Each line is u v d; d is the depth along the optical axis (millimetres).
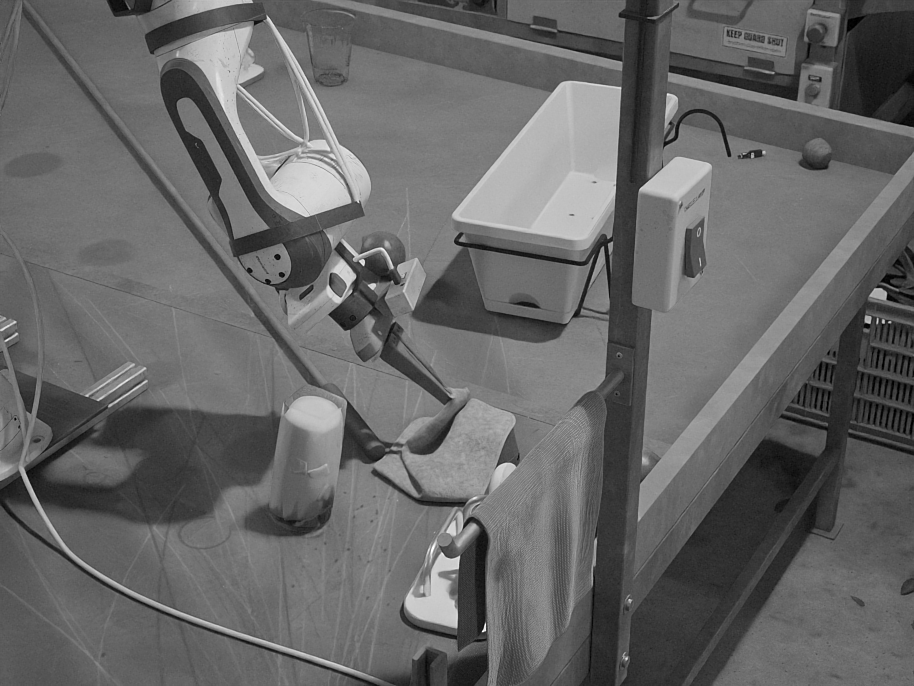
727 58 3625
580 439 1392
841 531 2942
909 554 2885
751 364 1942
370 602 1678
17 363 2081
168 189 2482
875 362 3099
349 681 1578
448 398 1860
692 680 2372
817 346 2146
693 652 2392
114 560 1738
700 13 3610
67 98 2832
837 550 2895
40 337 1783
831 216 2435
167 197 2495
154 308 2202
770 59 3574
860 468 3109
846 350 2746
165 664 1598
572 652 1604
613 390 1479
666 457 1777
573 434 1382
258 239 1636
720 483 1910
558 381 2042
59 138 2686
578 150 2489
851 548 2900
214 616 1660
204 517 1802
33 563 1734
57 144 2665
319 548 1755
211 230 2399
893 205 2321
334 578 1711
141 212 2451
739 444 1938
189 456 1903
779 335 1999
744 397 1905
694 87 2689
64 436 1877
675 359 2086
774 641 2689
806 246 2352
